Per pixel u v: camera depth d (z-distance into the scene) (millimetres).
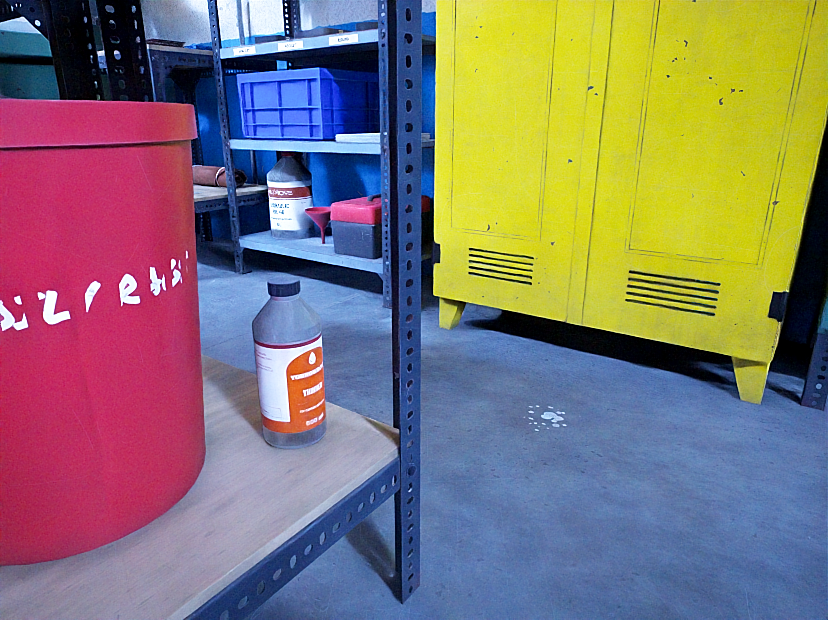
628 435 1060
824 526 821
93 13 2442
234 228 2143
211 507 533
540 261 1345
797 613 678
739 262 1096
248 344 1505
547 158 1269
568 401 1189
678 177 1121
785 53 972
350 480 572
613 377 1297
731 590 712
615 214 1213
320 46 1672
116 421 458
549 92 1227
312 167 2352
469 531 817
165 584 445
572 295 1316
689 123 1085
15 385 407
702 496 888
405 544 672
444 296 1540
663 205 1151
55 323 405
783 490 901
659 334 1224
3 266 377
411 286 581
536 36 1213
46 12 884
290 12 2189
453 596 706
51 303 399
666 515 846
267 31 2303
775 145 1014
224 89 2021
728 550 777
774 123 1007
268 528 505
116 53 1927
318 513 536
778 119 1002
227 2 2395
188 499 545
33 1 871
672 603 693
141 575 454
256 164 2554
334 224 1851
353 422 681
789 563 754
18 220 372
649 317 1227
